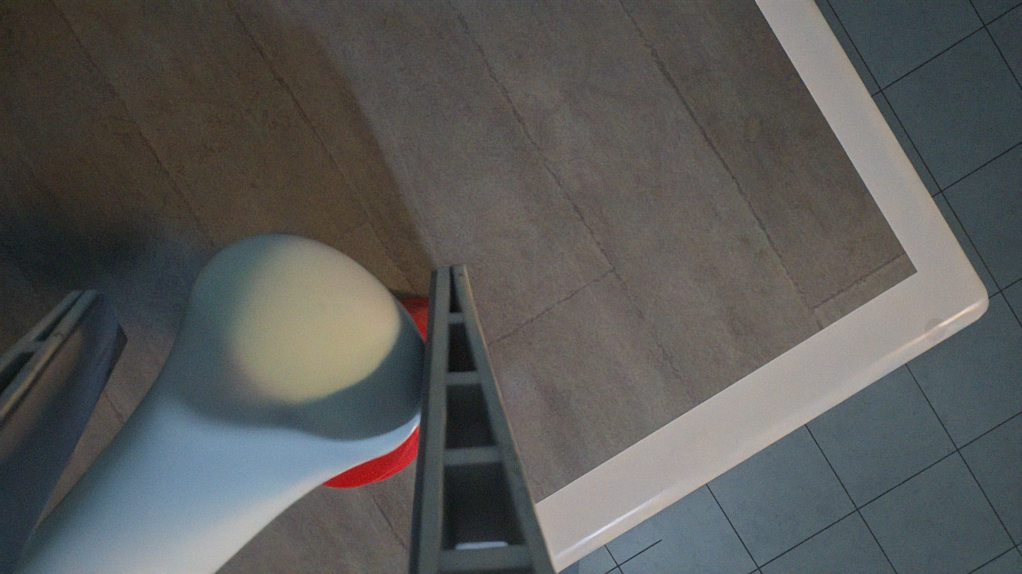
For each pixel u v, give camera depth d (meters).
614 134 0.379
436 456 0.073
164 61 0.381
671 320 0.384
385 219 0.384
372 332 0.087
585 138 0.380
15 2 0.381
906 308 0.383
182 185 0.385
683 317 0.384
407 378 0.090
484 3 0.377
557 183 0.381
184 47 0.381
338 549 0.394
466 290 0.098
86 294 0.102
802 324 0.383
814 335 0.385
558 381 0.387
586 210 0.382
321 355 0.082
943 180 1.215
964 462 1.240
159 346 0.390
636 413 0.387
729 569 1.257
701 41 0.376
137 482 0.088
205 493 0.088
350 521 0.393
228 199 0.385
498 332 0.386
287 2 0.378
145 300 0.388
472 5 0.377
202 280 0.088
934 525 1.247
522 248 0.384
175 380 0.088
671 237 0.382
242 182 0.384
